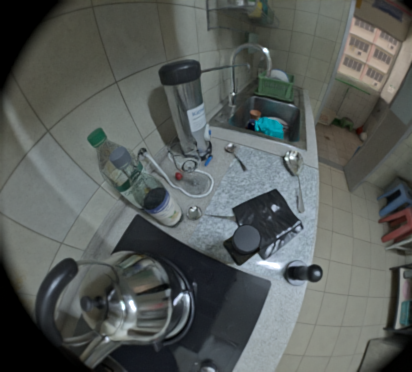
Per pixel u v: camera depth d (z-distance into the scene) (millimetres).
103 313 83
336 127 2289
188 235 333
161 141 473
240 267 286
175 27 286
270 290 249
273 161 484
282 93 835
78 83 147
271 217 344
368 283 721
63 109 139
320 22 577
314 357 421
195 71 267
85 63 139
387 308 478
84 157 221
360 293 687
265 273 272
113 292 107
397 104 636
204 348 159
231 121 693
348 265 882
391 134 756
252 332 185
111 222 325
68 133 167
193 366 126
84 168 227
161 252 295
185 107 321
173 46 327
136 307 112
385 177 1240
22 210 81
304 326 628
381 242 936
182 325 189
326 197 1348
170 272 217
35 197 112
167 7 214
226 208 378
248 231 138
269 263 286
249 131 595
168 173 458
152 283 159
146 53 262
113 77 217
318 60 840
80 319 128
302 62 922
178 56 369
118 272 136
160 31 254
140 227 331
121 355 105
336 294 745
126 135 324
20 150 72
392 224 1004
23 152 79
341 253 965
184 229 343
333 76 870
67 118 154
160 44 282
